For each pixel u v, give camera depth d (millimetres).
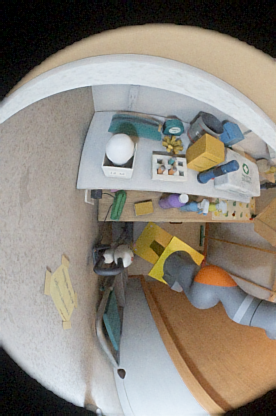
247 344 438
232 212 880
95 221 579
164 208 692
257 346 374
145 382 234
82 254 359
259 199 935
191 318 880
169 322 844
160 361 392
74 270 274
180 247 892
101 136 295
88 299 344
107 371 212
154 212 706
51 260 166
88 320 283
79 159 284
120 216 654
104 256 511
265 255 857
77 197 314
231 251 1296
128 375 269
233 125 294
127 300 1005
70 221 271
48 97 56
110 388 121
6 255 57
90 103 216
